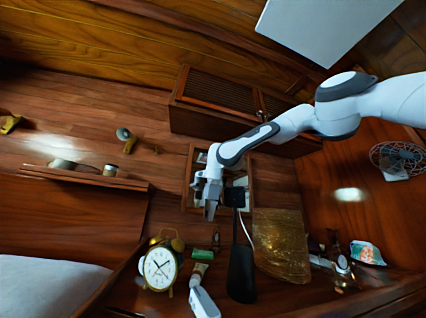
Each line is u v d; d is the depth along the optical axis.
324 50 0.571
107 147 0.650
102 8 0.481
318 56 0.601
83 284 0.295
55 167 0.455
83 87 0.745
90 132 0.653
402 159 0.413
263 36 0.583
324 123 0.324
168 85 0.886
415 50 0.523
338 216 0.632
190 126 0.711
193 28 0.538
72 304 0.245
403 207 0.419
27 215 0.438
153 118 0.798
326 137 0.351
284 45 0.581
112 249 0.481
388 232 0.445
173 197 0.649
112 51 0.653
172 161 0.723
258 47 0.604
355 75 0.234
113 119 0.720
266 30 0.534
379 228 0.472
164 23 0.543
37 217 0.445
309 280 0.318
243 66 0.740
